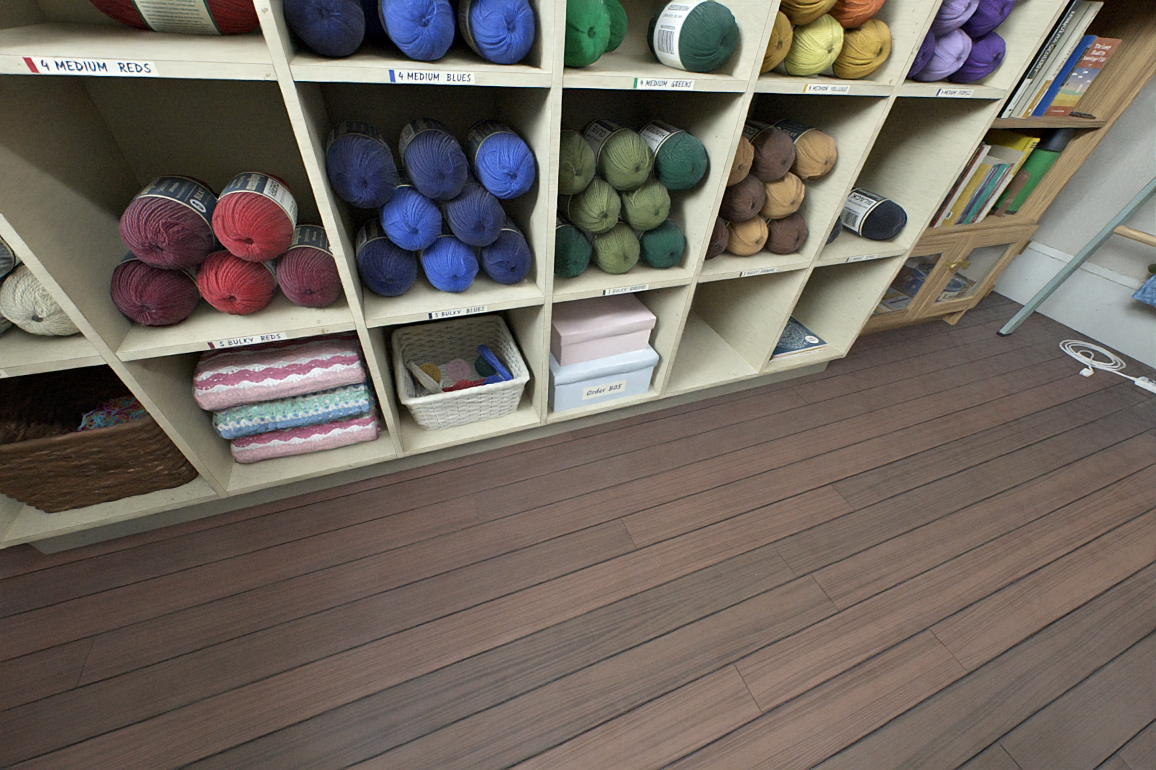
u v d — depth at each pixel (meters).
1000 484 1.135
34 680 0.691
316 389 0.819
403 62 0.571
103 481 0.780
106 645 0.733
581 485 1.041
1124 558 0.995
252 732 0.663
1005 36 0.886
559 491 1.024
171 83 0.710
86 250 0.608
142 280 0.616
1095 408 1.401
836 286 1.340
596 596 0.849
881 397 1.367
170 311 0.639
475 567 0.875
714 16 0.650
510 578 0.864
